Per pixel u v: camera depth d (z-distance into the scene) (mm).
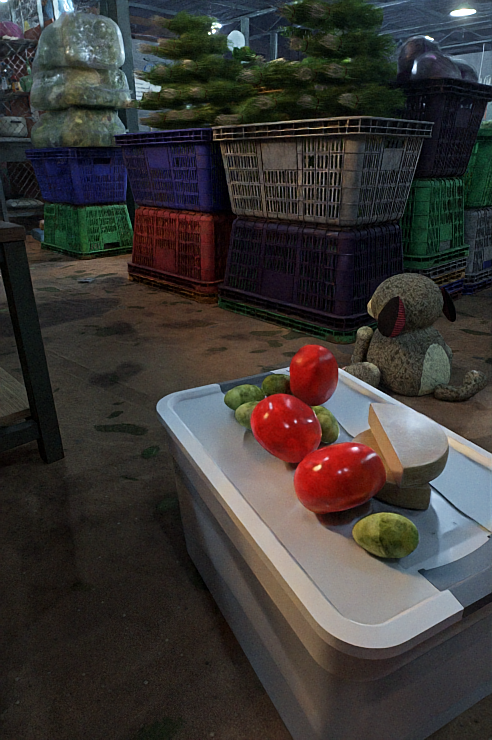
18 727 556
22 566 781
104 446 1109
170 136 2058
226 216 2166
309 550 457
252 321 1948
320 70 1643
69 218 3229
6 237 854
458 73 1738
